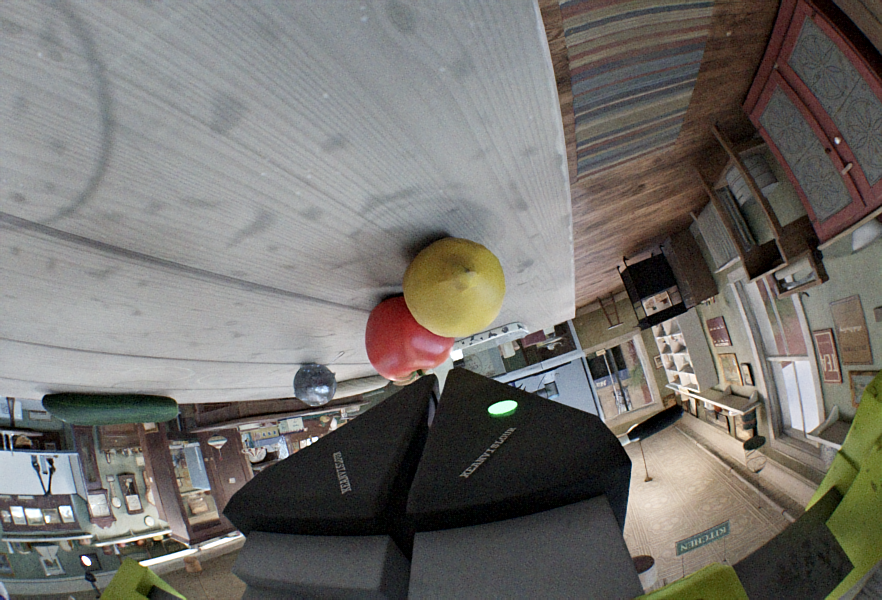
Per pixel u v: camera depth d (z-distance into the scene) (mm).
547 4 662
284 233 121
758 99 950
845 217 644
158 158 65
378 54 63
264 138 76
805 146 763
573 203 1949
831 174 657
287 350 294
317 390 351
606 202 2046
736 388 2954
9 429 861
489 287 138
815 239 979
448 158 108
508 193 140
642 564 1258
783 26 493
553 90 86
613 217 2339
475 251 140
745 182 1352
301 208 111
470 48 67
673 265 3432
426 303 141
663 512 2742
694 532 2056
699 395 3815
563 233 203
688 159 1671
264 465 3847
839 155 566
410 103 81
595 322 6678
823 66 410
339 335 292
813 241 985
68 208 59
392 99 78
